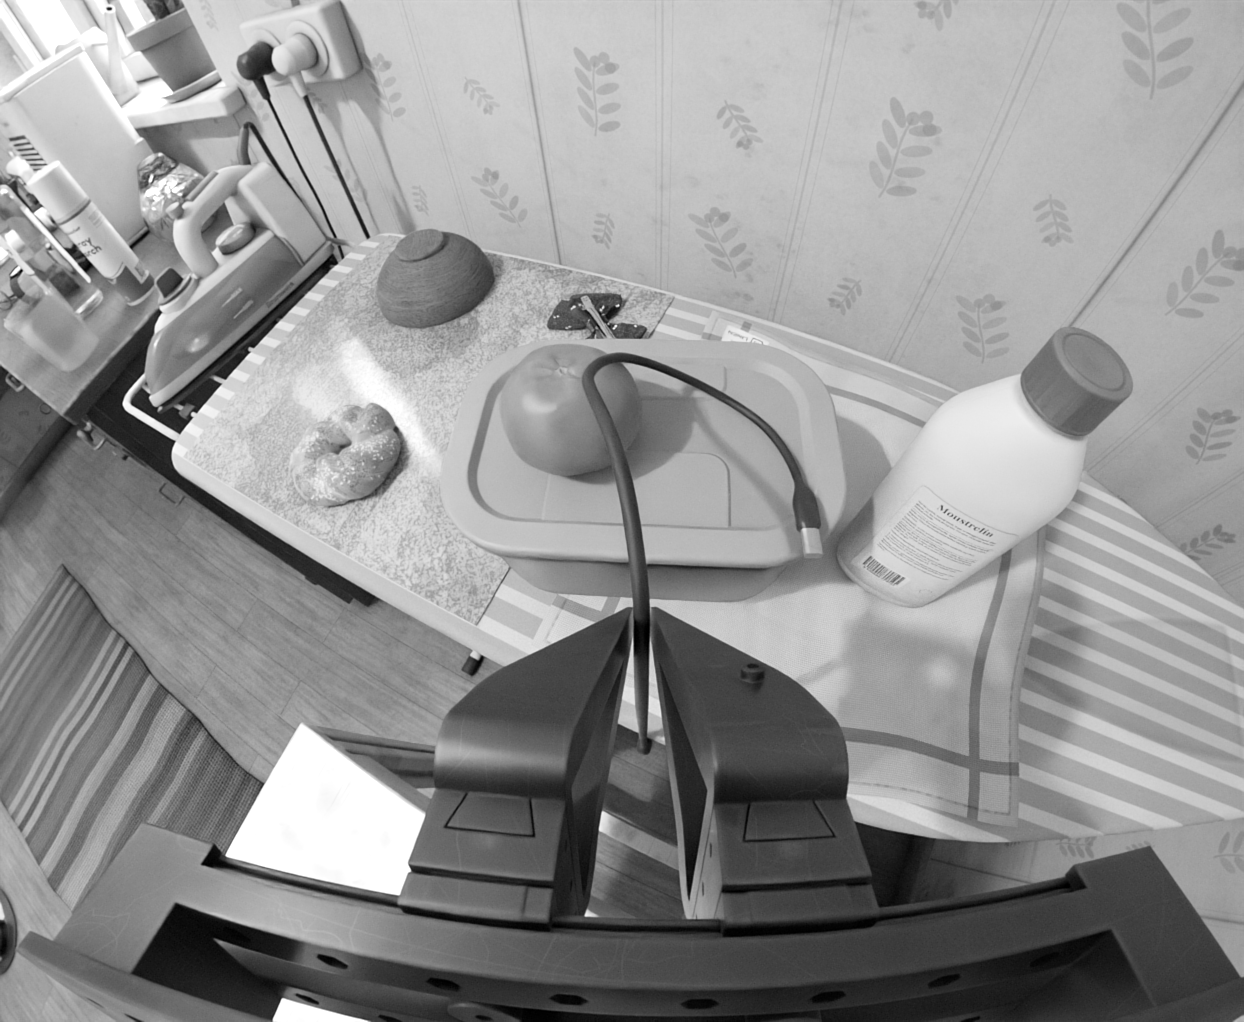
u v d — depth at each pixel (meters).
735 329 0.429
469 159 0.501
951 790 0.263
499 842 0.061
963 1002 0.055
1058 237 0.311
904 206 0.360
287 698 1.151
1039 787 0.257
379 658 1.190
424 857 0.058
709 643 0.107
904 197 0.353
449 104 0.446
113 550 1.376
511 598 0.334
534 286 0.468
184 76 0.489
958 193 0.328
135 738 1.099
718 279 0.515
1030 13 0.206
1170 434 0.377
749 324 0.431
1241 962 0.249
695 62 0.333
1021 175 0.292
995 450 0.184
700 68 0.336
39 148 0.441
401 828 0.330
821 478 0.233
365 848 0.324
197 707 1.143
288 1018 0.266
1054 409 0.157
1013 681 0.287
